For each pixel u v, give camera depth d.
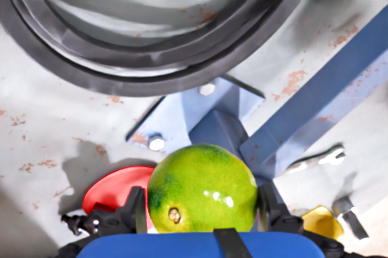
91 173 0.450
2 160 0.400
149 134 0.429
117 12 0.330
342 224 0.742
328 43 0.424
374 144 0.587
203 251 0.175
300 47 0.416
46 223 0.486
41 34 0.306
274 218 0.227
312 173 0.590
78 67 0.302
